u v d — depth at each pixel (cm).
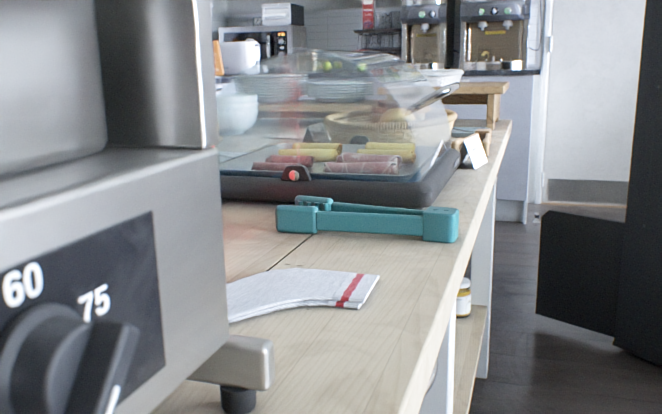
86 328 18.3
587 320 217.3
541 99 401.9
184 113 28.2
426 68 368.1
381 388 35.4
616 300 208.4
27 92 22.3
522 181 361.1
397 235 65.7
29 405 17.1
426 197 72.9
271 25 408.8
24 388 17.1
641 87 189.2
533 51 397.9
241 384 32.5
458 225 69.0
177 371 27.1
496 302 252.2
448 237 62.3
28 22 22.2
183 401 34.5
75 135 24.8
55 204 19.6
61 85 23.9
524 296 257.8
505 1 348.8
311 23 438.7
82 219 20.8
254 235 67.0
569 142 403.1
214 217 29.6
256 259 58.9
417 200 73.0
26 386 17.0
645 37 186.0
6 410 17.2
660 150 186.3
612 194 402.0
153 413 33.4
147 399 25.0
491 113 154.8
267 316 45.7
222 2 449.2
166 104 28.4
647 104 188.1
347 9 428.3
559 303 224.1
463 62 364.6
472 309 184.3
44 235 19.2
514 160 359.8
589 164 402.3
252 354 31.9
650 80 186.3
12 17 21.5
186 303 27.5
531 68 373.5
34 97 22.6
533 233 348.2
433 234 62.8
